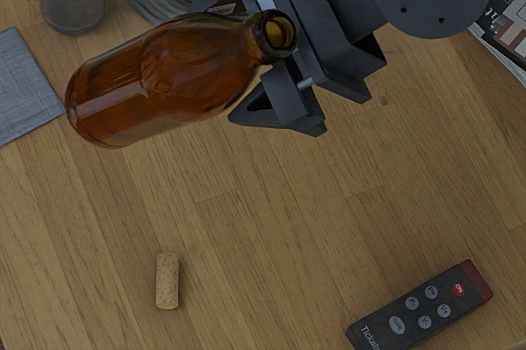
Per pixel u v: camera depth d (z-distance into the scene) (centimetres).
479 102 103.4
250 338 91.0
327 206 97.0
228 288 92.7
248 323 91.6
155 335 90.2
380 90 102.7
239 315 91.8
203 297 92.1
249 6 59.7
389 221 97.1
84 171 95.7
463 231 97.5
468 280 93.2
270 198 96.7
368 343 89.8
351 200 97.5
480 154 101.0
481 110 103.1
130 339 89.8
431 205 98.2
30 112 97.0
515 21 105.7
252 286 93.0
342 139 100.0
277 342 91.2
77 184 95.1
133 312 90.8
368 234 96.3
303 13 58.6
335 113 101.1
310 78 58.2
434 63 104.7
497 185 99.9
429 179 99.3
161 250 93.4
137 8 103.1
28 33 101.0
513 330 94.0
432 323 91.1
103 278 91.8
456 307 92.0
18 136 96.1
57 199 94.3
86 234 93.3
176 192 95.9
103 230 93.6
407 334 90.5
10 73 98.4
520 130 102.7
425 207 98.1
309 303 93.0
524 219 98.7
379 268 95.0
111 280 91.8
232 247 94.3
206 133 98.7
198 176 96.8
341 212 96.9
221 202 96.0
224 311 91.8
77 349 88.9
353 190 98.0
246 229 95.2
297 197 97.0
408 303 91.4
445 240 96.9
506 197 99.5
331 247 95.4
